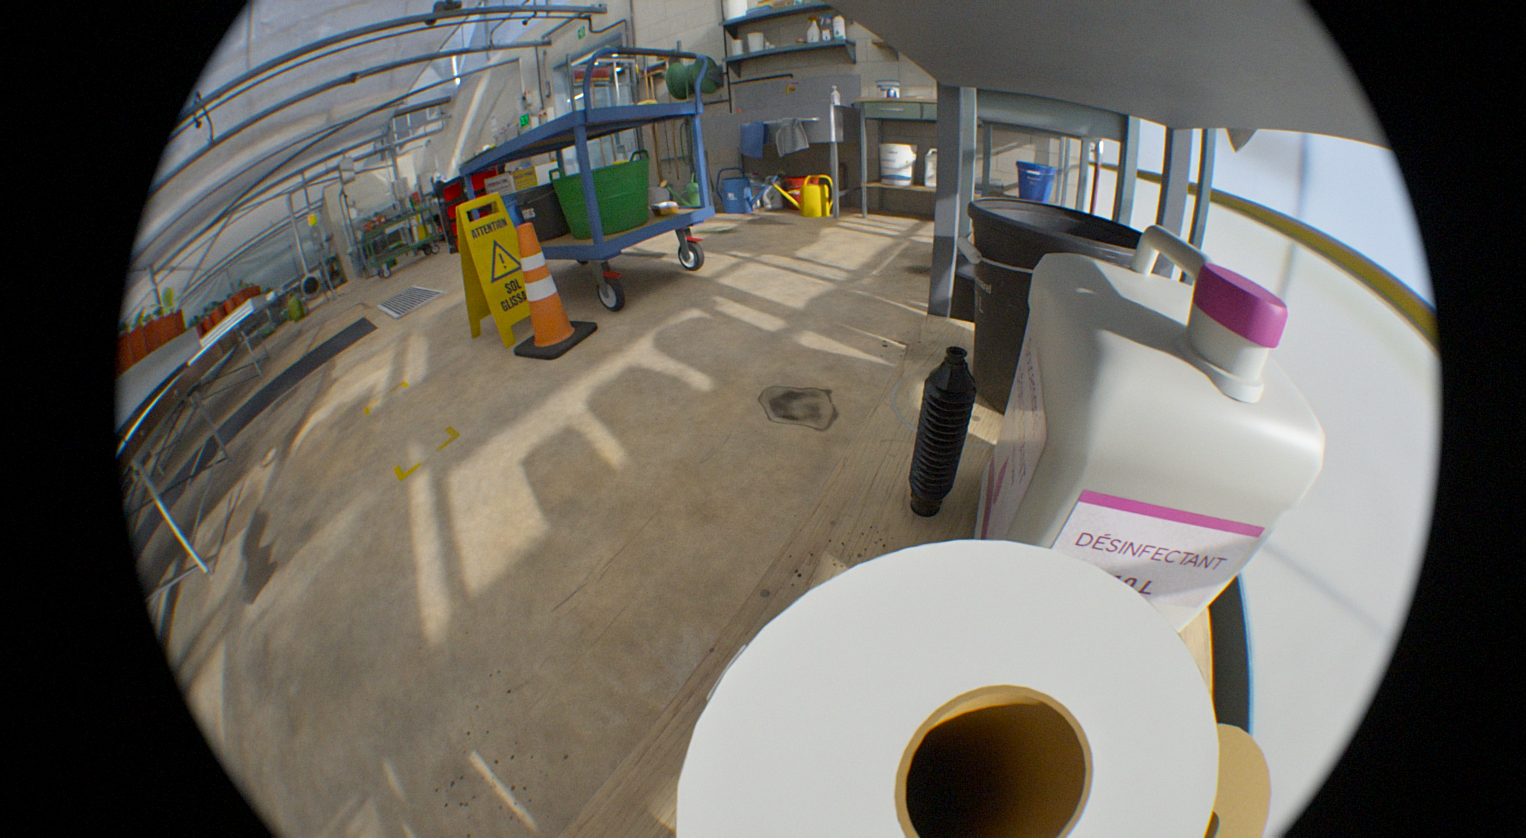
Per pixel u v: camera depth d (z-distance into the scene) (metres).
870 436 0.537
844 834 0.074
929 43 0.307
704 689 0.289
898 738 0.097
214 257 2.953
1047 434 0.197
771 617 0.343
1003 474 0.314
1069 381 0.166
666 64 3.218
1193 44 0.102
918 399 0.596
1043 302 0.249
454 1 1.735
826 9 2.413
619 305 1.605
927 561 0.150
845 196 3.289
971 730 0.131
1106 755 0.073
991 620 0.125
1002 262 0.446
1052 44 0.224
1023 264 0.417
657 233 1.613
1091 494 0.172
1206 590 0.157
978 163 2.653
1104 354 0.154
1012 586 0.135
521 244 1.220
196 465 0.843
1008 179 2.599
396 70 2.572
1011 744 0.116
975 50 0.306
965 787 0.153
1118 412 0.145
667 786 0.219
